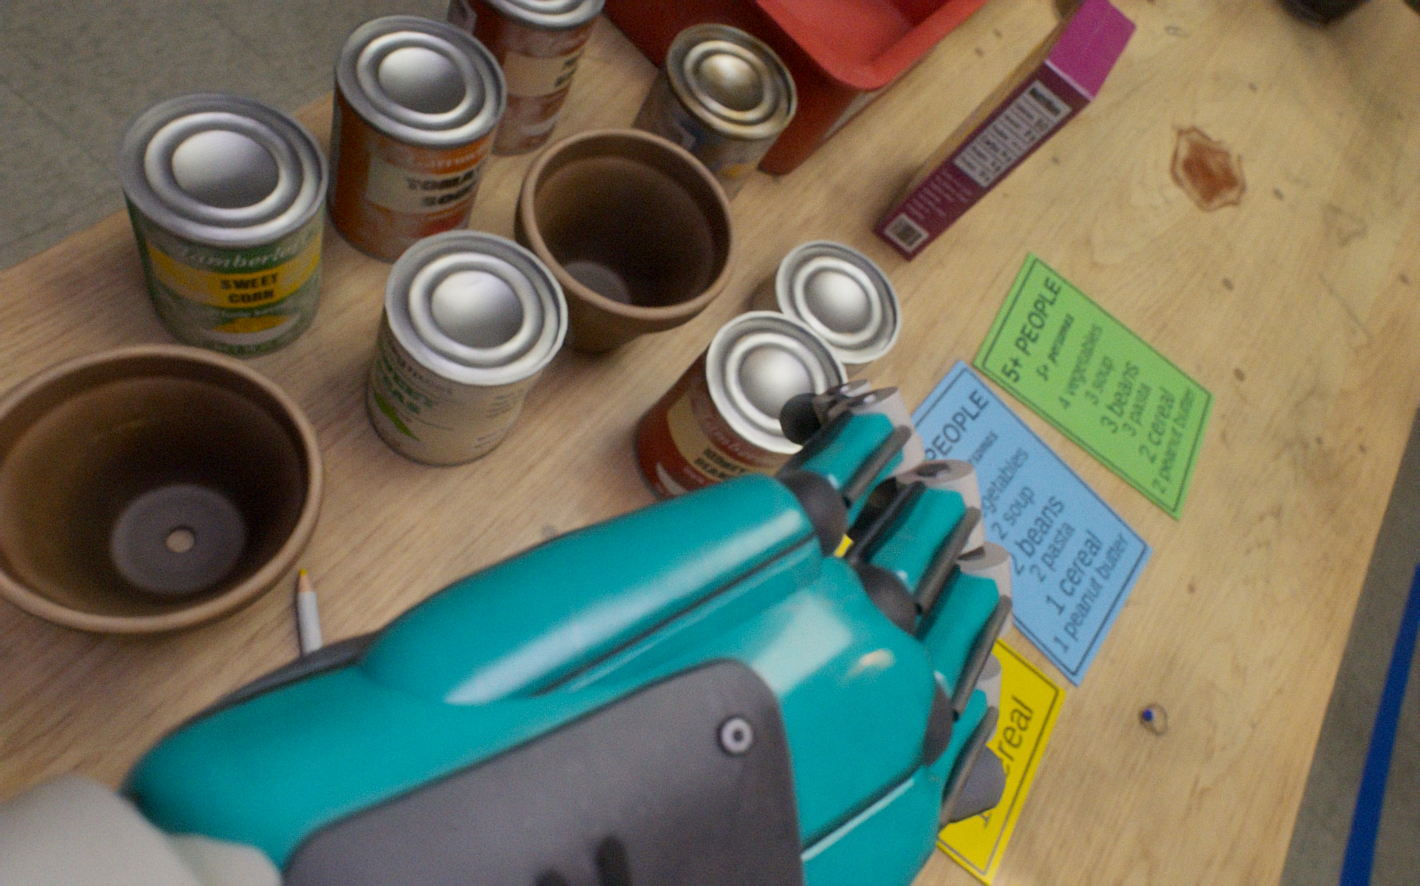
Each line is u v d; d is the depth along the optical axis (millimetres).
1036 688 579
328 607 446
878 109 726
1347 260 899
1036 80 533
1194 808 594
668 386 562
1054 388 683
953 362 658
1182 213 826
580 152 490
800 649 85
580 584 80
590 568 81
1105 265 760
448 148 438
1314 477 760
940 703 100
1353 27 1077
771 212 645
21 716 388
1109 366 714
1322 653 689
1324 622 702
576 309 460
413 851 67
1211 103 912
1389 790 1845
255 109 408
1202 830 590
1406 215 969
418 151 435
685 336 580
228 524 437
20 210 1282
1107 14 562
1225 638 658
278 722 71
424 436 455
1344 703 1890
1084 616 615
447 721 73
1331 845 1740
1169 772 597
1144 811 579
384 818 67
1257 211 872
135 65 1420
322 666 78
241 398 388
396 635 77
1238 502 715
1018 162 576
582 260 562
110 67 1404
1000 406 656
